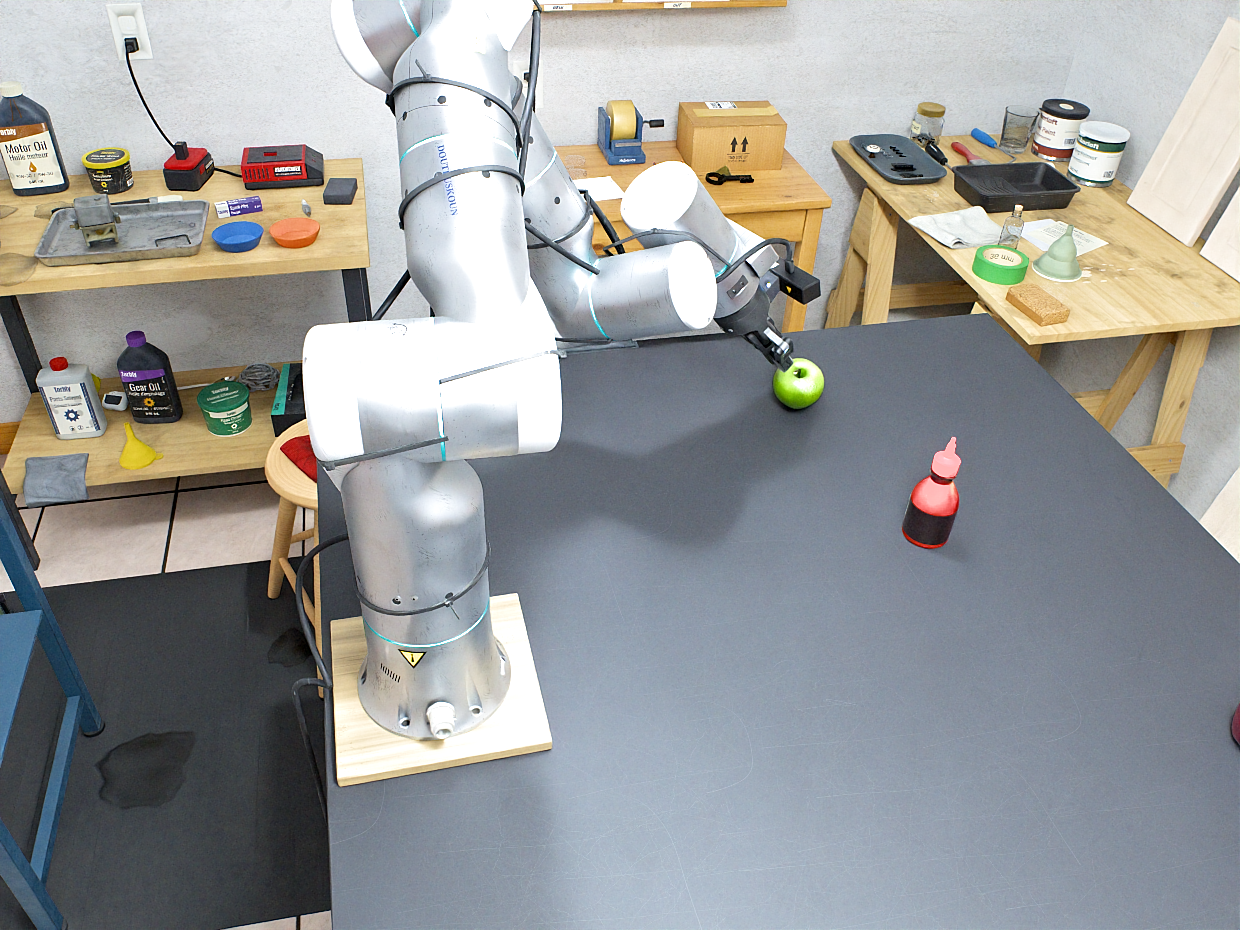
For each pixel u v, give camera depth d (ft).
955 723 3.496
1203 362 7.287
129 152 7.423
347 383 2.549
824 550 4.157
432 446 2.658
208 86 7.267
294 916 5.611
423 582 2.939
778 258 4.130
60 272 6.238
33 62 6.903
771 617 3.855
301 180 7.276
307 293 8.445
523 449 2.752
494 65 2.903
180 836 5.955
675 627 3.798
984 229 7.250
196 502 8.295
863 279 8.974
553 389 2.644
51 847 5.486
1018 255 6.731
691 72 8.009
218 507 8.257
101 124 7.257
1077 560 4.165
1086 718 3.530
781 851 3.094
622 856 3.062
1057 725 3.502
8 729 5.114
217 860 5.847
